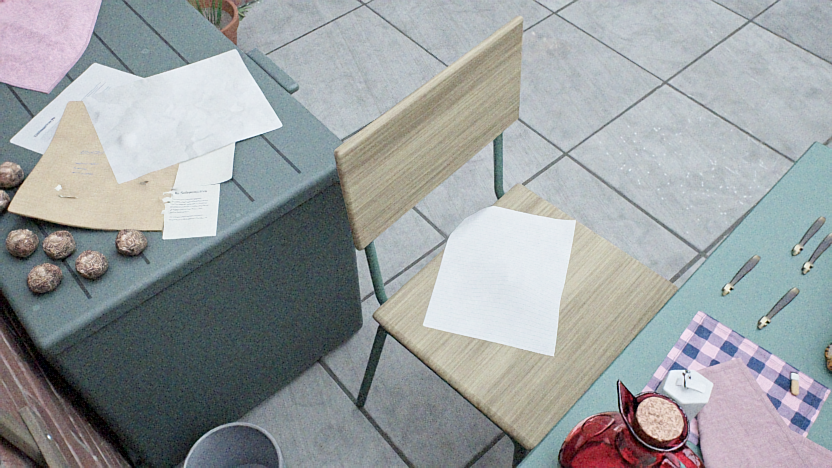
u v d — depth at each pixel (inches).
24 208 40.28
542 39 89.25
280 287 49.48
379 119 36.11
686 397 28.01
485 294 45.32
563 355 43.27
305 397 60.32
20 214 40.02
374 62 86.50
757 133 79.44
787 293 33.34
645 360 31.46
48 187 41.99
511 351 43.41
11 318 44.98
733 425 29.54
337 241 50.78
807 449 29.04
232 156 44.36
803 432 29.50
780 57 87.28
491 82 42.09
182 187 43.05
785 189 37.47
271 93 48.36
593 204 73.26
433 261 47.43
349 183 36.45
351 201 37.38
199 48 51.15
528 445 39.99
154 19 53.11
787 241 35.43
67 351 38.76
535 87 83.89
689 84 84.33
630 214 72.50
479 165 76.41
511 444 57.95
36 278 37.90
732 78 84.97
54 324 37.53
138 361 43.71
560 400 41.52
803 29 90.44
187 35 52.02
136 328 41.52
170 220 41.62
